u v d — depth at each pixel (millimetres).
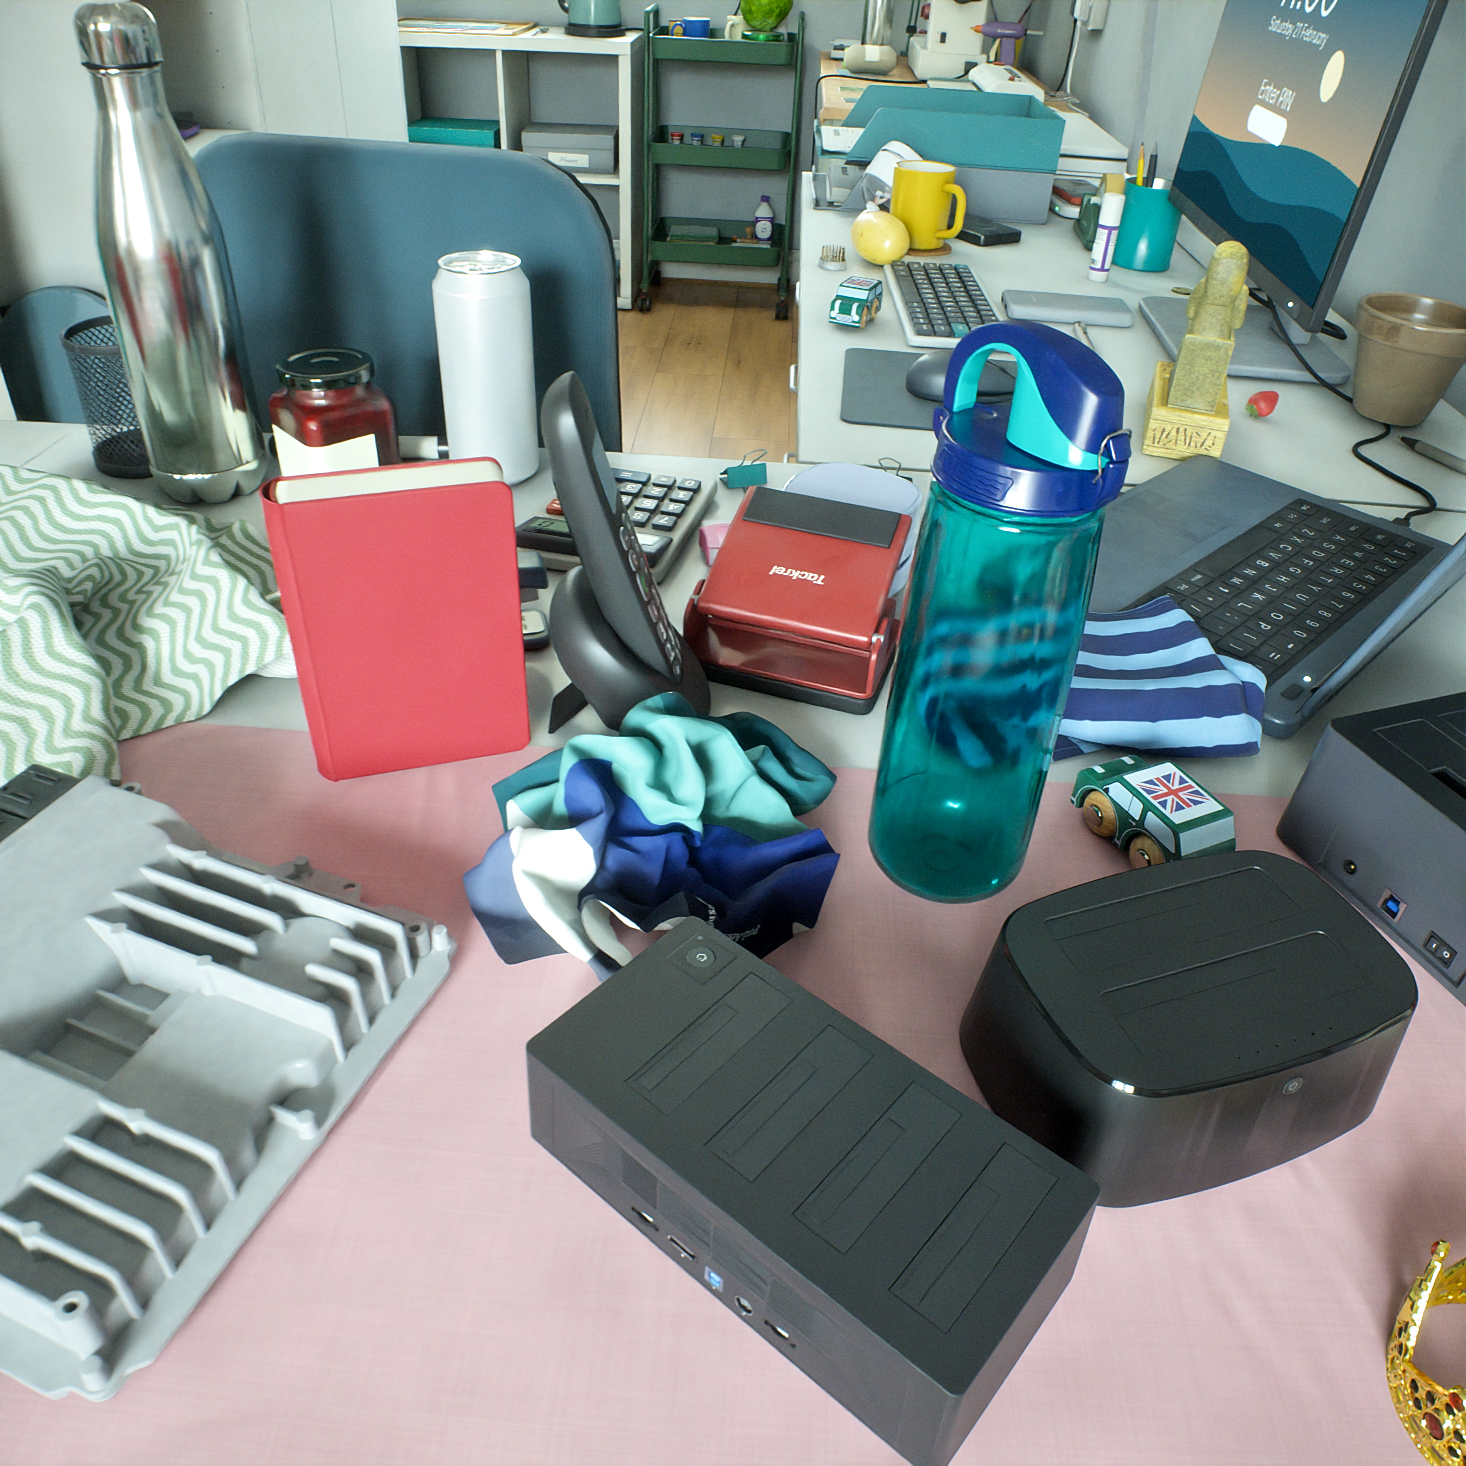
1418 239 1227
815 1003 398
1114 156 1926
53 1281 339
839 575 640
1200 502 851
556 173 881
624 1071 372
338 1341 352
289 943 446
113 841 468
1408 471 964
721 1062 377
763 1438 335
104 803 487
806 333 1179
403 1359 349
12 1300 331
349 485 500
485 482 505
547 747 600
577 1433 334
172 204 695
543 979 474
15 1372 330
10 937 424
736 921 462
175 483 791
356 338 983
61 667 591
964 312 1211
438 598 529
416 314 959
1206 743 607
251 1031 419
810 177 1841
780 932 478
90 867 455
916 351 1149
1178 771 541
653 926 456
